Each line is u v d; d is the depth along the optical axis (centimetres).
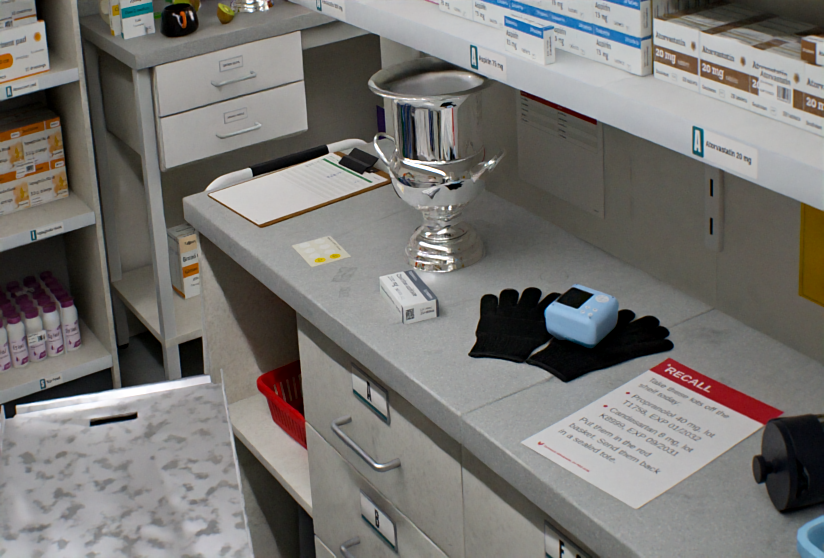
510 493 180.6
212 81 390.4
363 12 238.5
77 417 197.5
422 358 200.5
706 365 189.2
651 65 187.1
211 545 165.3
